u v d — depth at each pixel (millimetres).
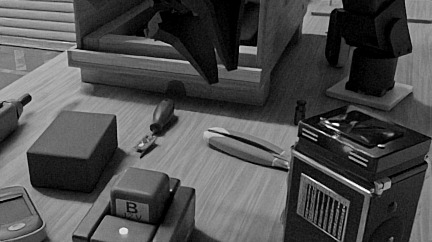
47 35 4015
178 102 831
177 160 670
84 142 626
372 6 699
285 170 632
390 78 770
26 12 4021
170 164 663
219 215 561
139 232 466
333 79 871
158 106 763
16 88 933
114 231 470
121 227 474
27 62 3807
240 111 786
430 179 594
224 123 754
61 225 565
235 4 482
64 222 569
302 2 1005
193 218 529
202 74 508
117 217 488
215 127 709
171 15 525
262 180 616
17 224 532
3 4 4095
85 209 588
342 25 758
